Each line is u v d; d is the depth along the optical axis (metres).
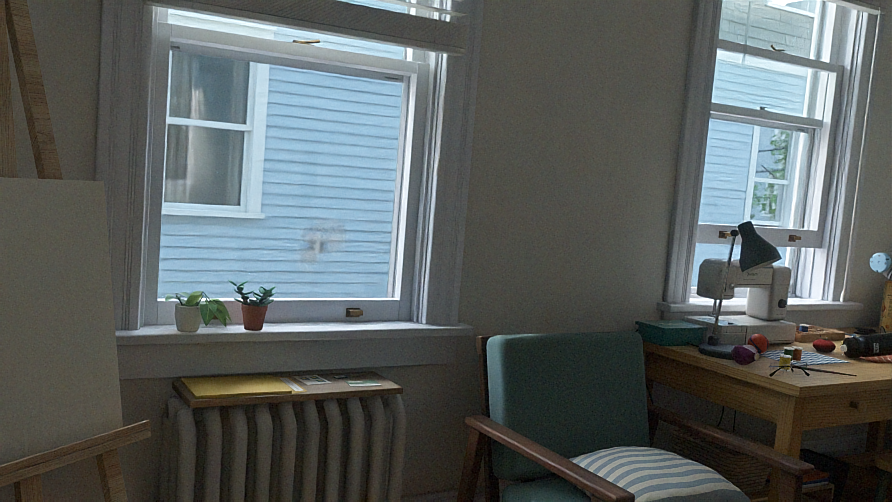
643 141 2.857
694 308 2.979
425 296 2.491
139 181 2.040
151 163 2.114
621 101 2.788
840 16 3.414
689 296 3.027
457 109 2.460
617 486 1.871
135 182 2.036
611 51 2.741
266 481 2.060
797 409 2.339
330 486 2.151
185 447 1.951
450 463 2.623
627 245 2.878
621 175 2.827
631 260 2.896
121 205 2.030
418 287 2.507
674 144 2.930
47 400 1.520
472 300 2.590
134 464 2.139
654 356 2.809
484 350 2.390
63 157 1.970
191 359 2.161
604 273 2.842
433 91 2.452
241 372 2.232
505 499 2.275
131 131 2.020
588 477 1.914
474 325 2.605
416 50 2.486
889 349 2.762
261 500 2.059
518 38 2.557
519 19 2.550
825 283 3.461
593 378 2.451
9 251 1.465
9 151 1.496
